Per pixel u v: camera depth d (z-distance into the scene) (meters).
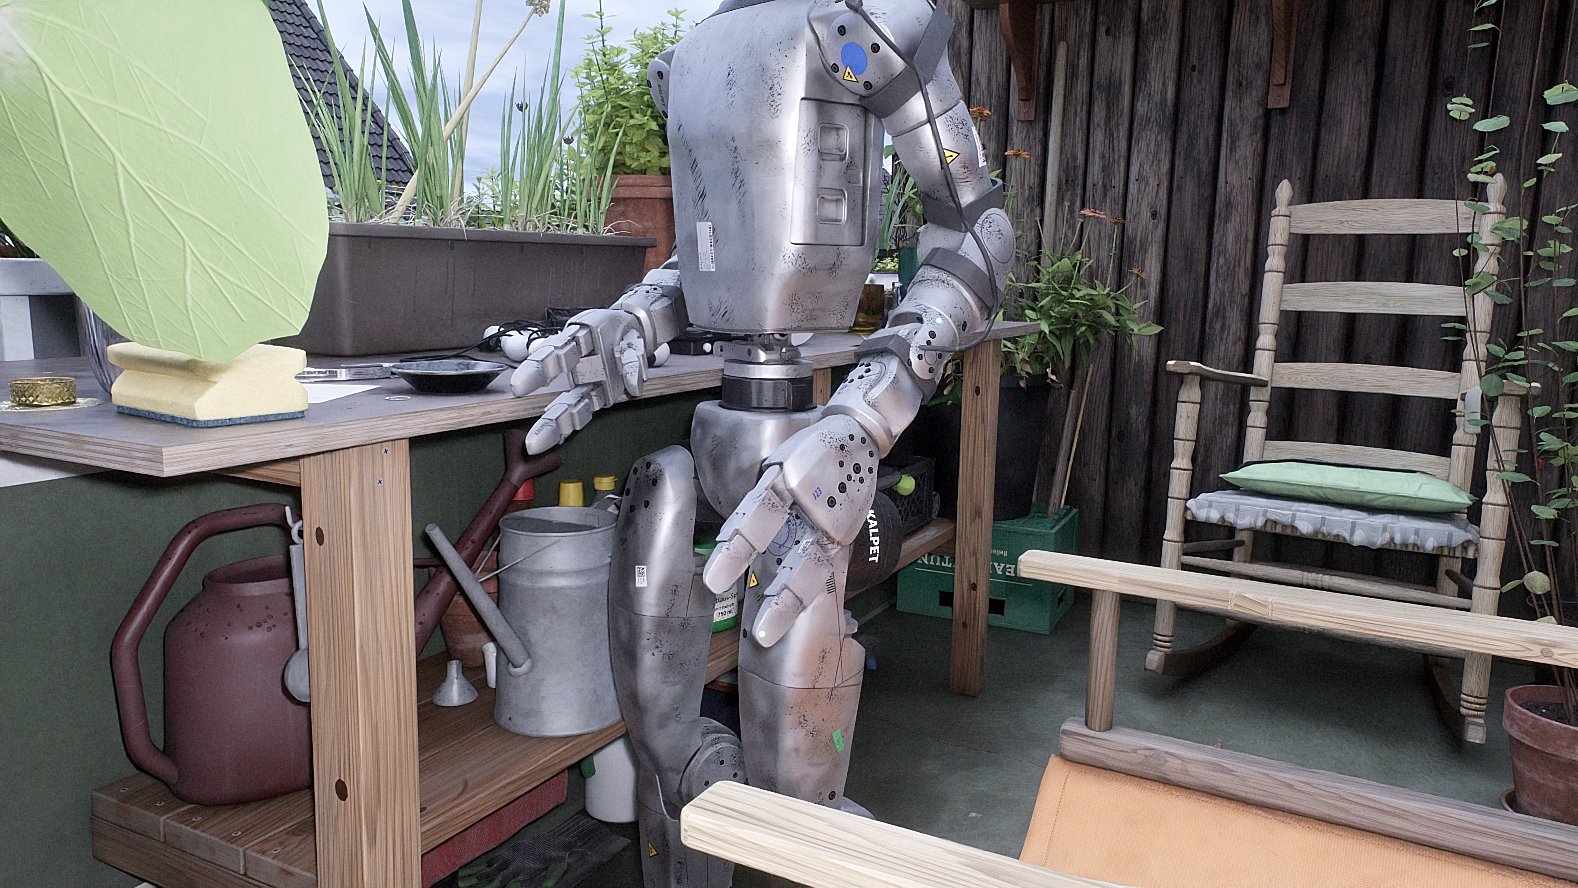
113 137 0.518
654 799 1.186
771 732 0.951
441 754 1.218
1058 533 2.767
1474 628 0.864
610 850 1.712
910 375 0.870
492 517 1.360
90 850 1.149
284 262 0.525
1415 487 2.130
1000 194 0.949
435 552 1.518
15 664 1.069
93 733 1.139
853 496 0.817
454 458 1.532
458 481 1.543
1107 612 1.011
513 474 1.384
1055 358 2.760
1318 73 2.692
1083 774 1.027
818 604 0.932
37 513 1.072
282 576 1.223
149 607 1.053
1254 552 2.892
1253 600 0.936
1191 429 2.330
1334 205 2.606
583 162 1.867
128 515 1.147
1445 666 2.447
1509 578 2.638
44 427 0.769
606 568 1.276
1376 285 2.567
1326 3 2.667
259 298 0.536
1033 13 2.939
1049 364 2.919
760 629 0.770
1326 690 2.442
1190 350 2.904
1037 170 3.034
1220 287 2.849
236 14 0.516
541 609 1.246
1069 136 2.979
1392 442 2.727
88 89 0.512
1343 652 2.686
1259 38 2.737
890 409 0.848
